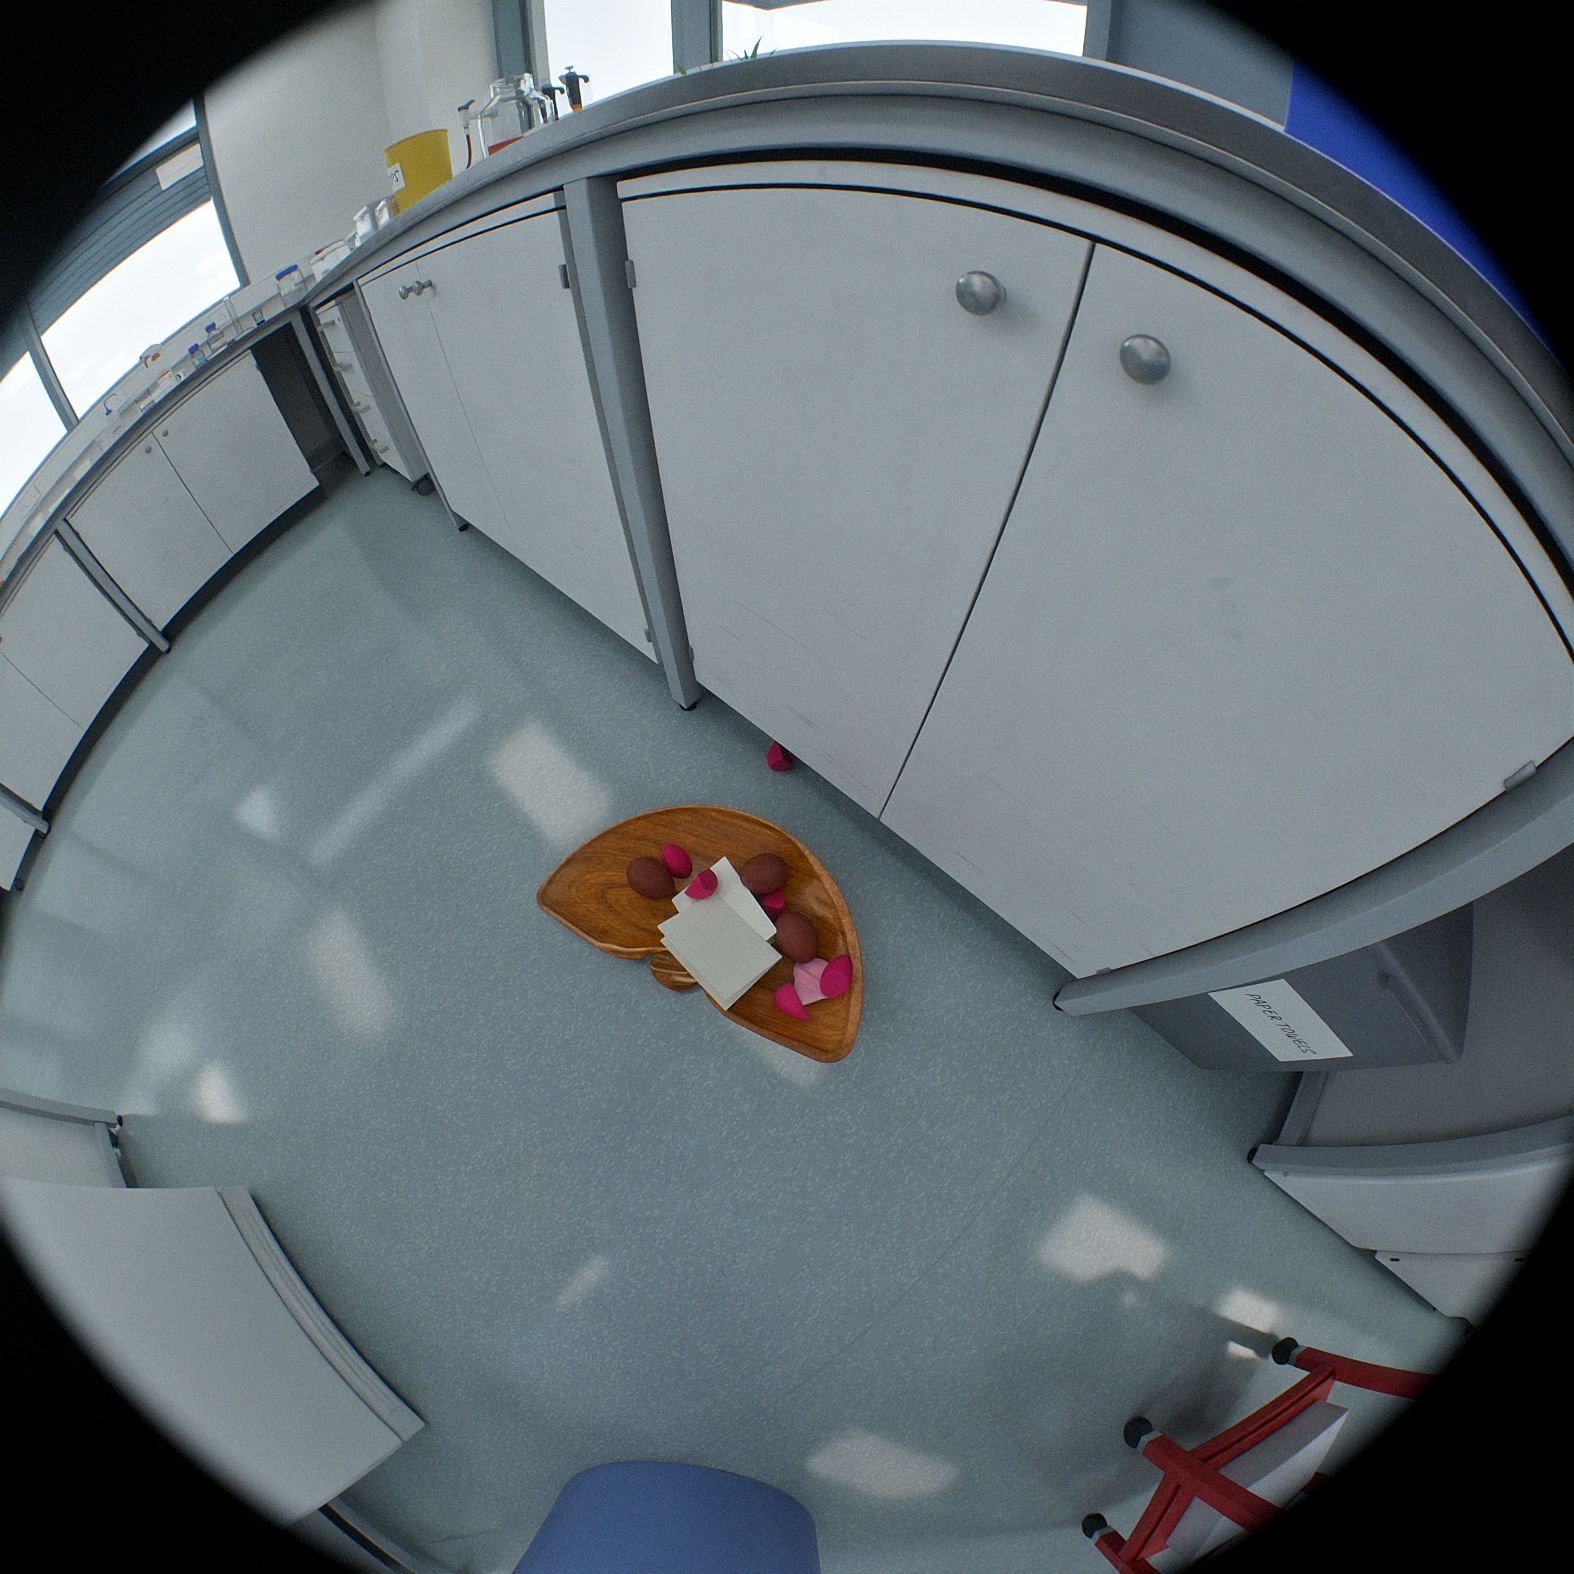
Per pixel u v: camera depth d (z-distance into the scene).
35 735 0.621
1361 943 0.220
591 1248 0.541
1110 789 0.392
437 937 0.760
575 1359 0.434
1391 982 0.233
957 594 0.380
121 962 0.626
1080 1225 0.535
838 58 0.076
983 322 0.207
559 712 0.971
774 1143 0.632
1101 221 0.116
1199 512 0.200
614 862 0.790
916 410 0.284
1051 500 0.267
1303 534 0.157
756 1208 0.584
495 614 1.109
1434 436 0.060
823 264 0.231
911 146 0.124
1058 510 0.269
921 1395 0.404
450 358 0.579
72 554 0.565
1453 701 0.115
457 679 1.018
